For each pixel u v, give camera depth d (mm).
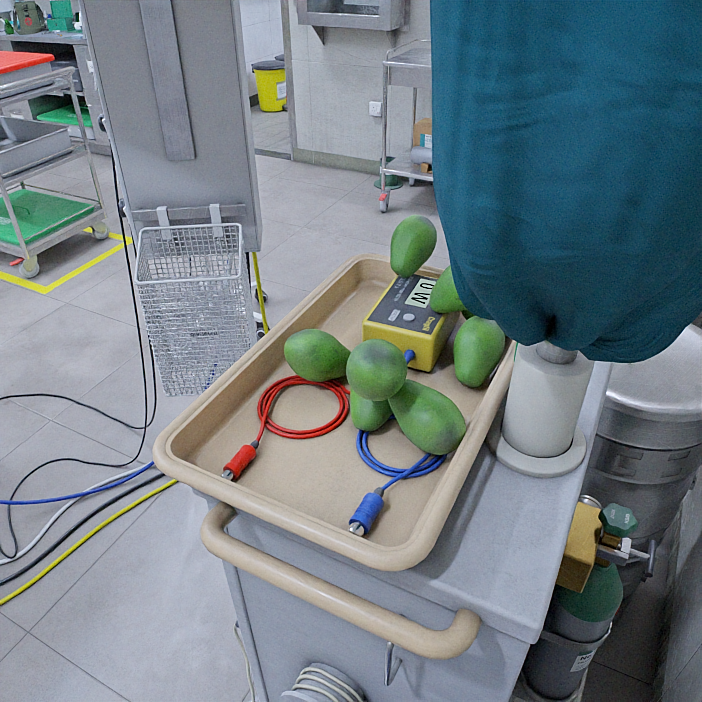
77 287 2918
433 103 369
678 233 318
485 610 533
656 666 1401
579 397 610
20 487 1897
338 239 3295
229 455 673
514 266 376
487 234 356
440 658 513
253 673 949
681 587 1414
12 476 1935
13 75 2608
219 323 1762
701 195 298
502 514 609
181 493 1878
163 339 1502
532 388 608
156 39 1147
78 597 1586
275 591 744
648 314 422
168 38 1148
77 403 2226
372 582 621
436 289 765
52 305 2787
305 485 637
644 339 456
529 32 281
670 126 276
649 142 283
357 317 896
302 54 3846
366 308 915
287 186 3934
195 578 1635
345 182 3977
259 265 3068
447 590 545
